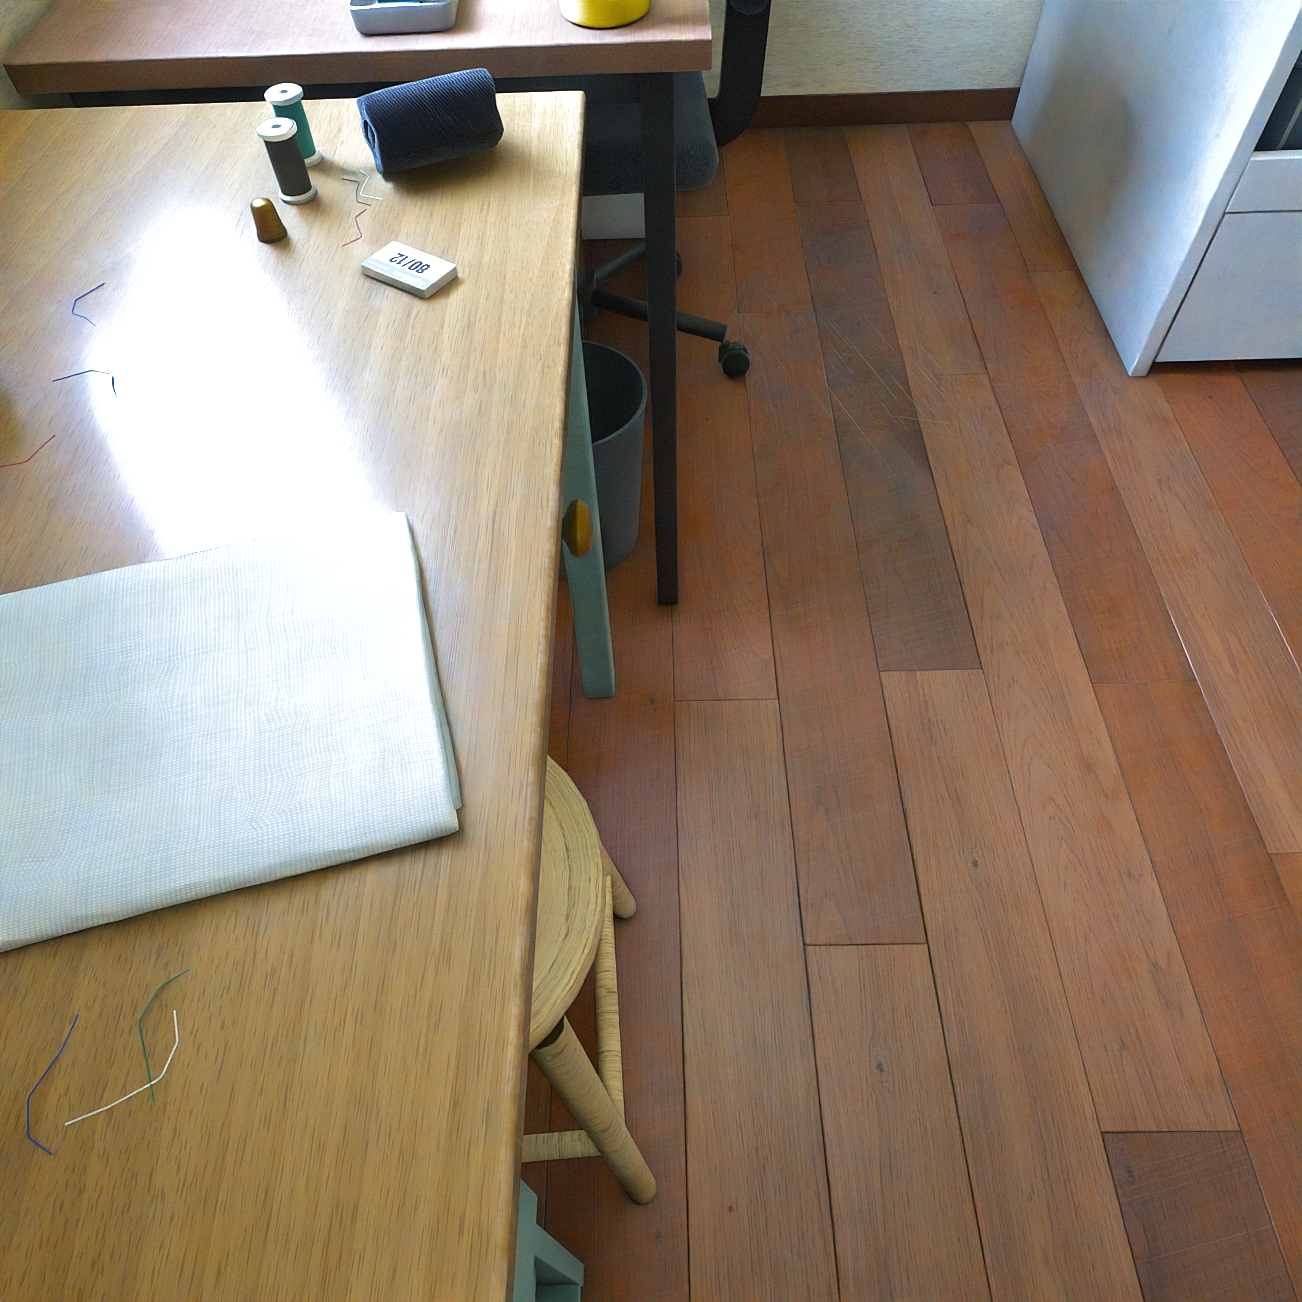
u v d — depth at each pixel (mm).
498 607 435
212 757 387
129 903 350
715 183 2072
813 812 1195
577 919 659
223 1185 302
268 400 525
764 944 1100
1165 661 1312
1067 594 1385
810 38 2058
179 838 362
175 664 415
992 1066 1016
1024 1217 935
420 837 364
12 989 340
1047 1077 1008
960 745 1244
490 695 407
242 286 590
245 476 491
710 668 1328
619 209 1908
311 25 811
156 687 408
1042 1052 1023
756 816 1194
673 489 1208
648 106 835
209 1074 321
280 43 792
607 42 777
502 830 370
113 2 853
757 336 1756
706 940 1104
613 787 1224
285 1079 320
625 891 1056
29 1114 316
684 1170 968
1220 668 1302
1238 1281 900
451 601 438
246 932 350
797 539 1462
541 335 552
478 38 787
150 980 340
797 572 1424
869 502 1504
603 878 679
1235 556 1417
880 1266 915
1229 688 1283
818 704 1287
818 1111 996
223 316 572
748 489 1528
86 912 348
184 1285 287
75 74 793
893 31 2048
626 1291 910
